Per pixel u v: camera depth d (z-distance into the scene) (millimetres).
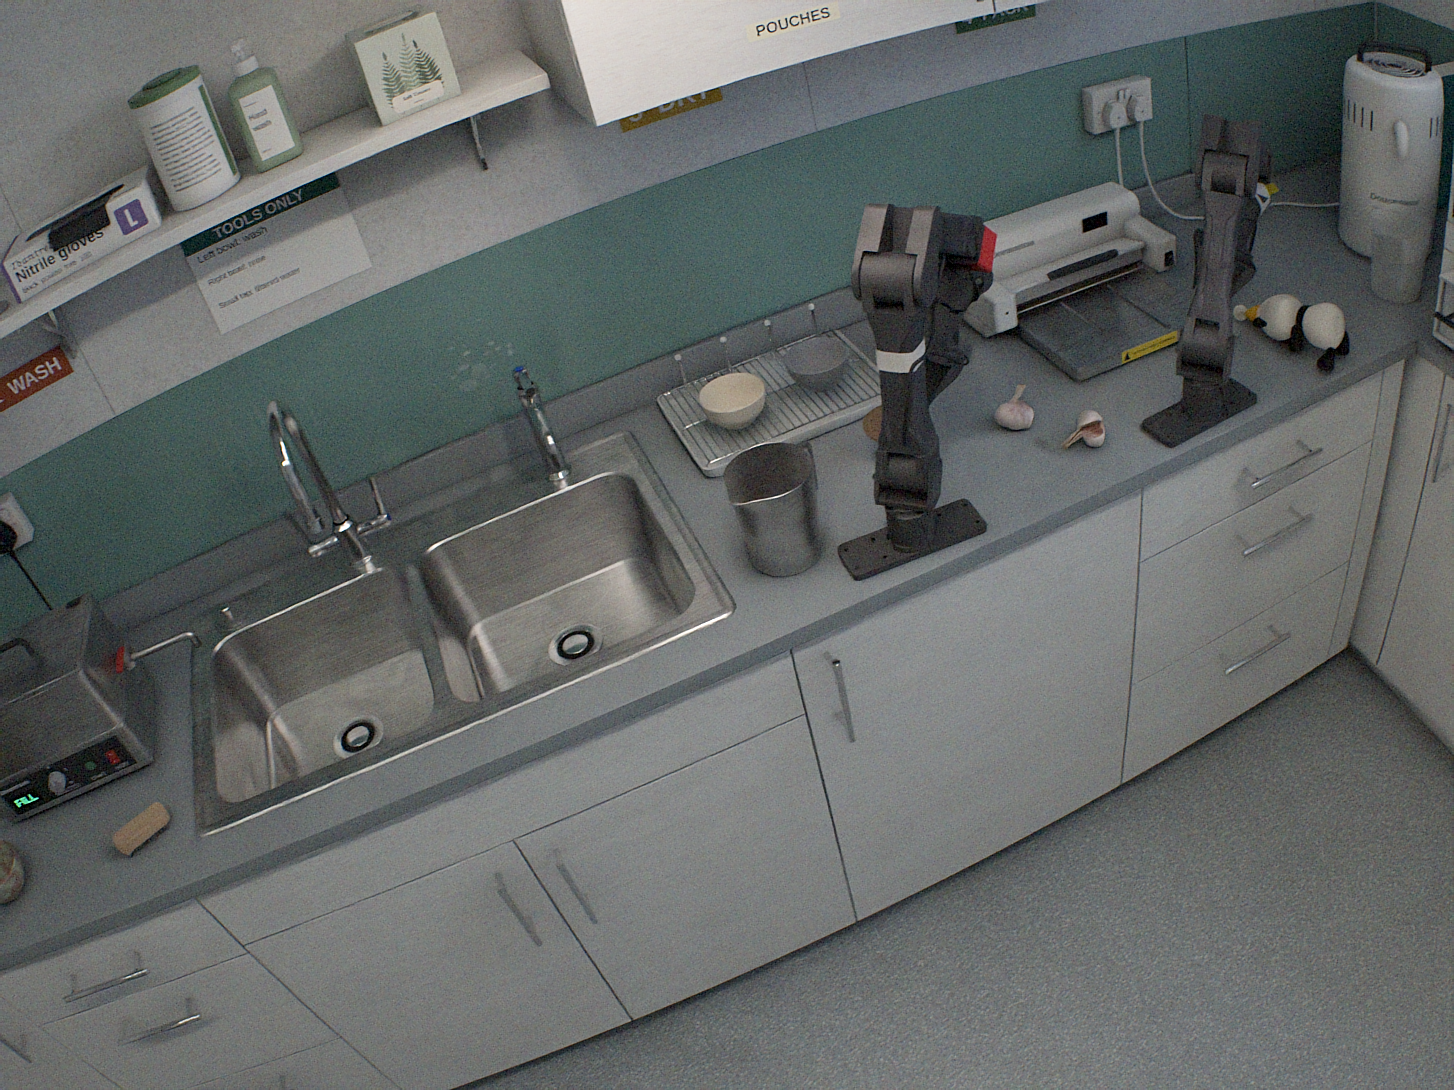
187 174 1280
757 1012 1995
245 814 1398
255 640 1719
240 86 1263
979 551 1501
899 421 1405
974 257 1517
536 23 1391
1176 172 2051
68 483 1594
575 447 1871
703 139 1693
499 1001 1747
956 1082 1802
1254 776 2115
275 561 1819
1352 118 1702
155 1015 1483
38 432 1529
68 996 1340
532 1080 1964
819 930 1959
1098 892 2020
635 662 1473
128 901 1320
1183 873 1999
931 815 1868
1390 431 1781
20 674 1386
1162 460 1546
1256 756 2149
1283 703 2226
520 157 1604
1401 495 1853
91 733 1421
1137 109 1866
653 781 1559
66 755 1423
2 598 1648
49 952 1304
